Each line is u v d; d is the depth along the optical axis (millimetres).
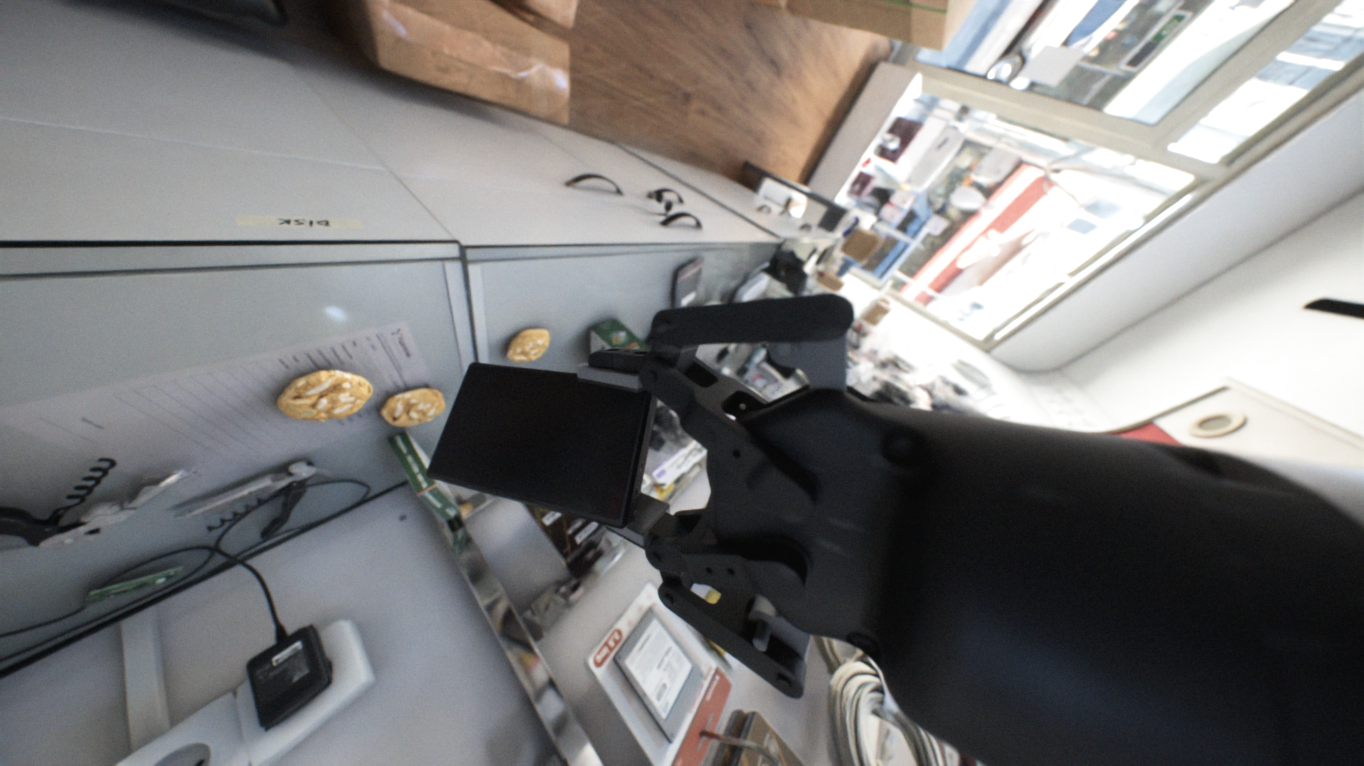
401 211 307
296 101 418
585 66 1086
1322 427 785
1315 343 1417
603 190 673
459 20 600
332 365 291
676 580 123
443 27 590
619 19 1068
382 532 436
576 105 1147
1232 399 988
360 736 313
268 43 574
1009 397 2158
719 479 97
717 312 84
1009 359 2882
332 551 404
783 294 1605
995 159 2439
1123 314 2388
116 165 217
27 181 183
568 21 700
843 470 75
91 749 264
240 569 366
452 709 346
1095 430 1927
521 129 846
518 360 444
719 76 1536
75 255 168
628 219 579
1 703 265
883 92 2603
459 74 649
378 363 321
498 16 638
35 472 204
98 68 302
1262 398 924
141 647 301
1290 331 1529
